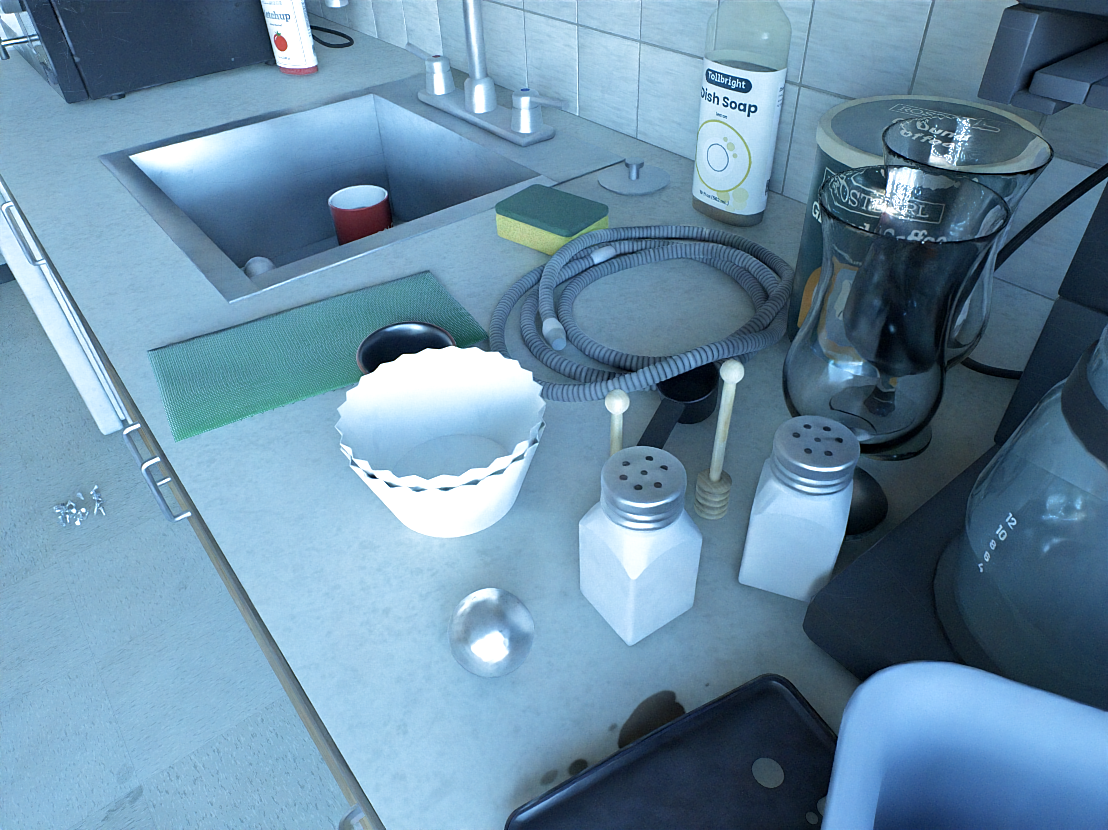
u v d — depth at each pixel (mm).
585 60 940
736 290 655
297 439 528
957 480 427
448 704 373
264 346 599
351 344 598
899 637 351
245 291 680
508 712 369
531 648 395
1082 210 578
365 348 541
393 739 361
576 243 680
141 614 1531
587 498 475
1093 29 227
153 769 1286
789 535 383
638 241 704
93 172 917
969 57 595
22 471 1869
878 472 483
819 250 524
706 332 609
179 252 749
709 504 449
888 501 464
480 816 332
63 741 1331
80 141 1001
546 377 572
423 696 377
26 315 2433
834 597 369
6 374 2187
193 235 770
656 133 897
